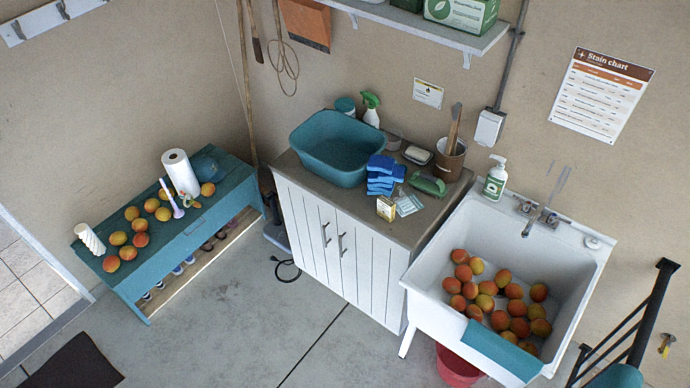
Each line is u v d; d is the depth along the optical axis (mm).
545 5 1270
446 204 1763
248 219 2826
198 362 2296
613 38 1211
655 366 1931
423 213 1738
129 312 2499
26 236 2031
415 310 1717
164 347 2356
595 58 1272
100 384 2230
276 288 2562
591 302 1933
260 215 2844
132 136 2248
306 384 2203
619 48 1217
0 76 1656
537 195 1744
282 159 1969
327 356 2291
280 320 2432
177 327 2428
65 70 1837
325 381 2209
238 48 2417
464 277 1901
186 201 2403
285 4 1835
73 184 2106
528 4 1299
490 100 1600
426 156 1892
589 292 1532
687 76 1154
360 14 1466
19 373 2291
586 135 1448
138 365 2298
